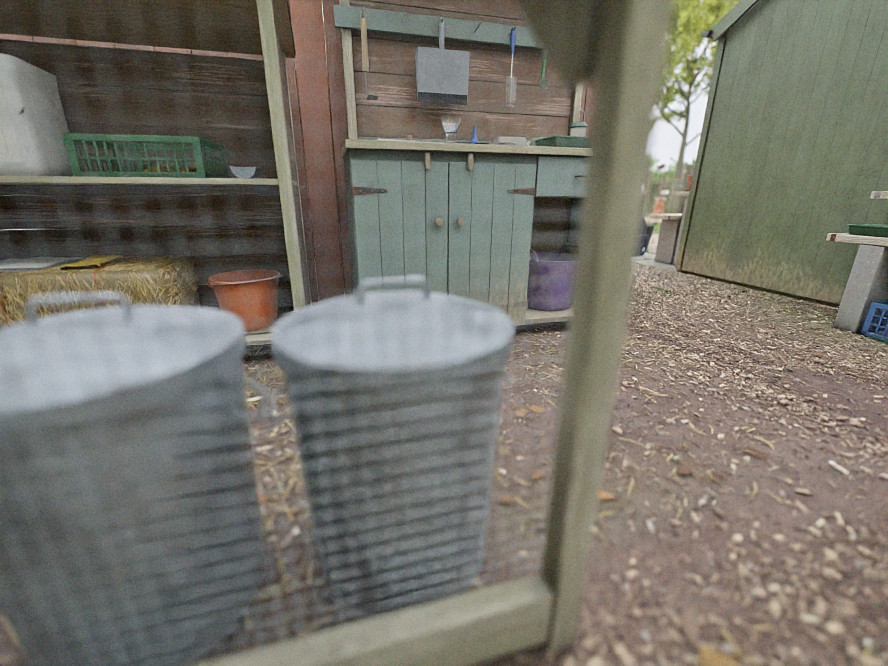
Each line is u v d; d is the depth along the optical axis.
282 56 1.633
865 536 0.831
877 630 0.651
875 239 1.945
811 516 0.890
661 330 2.117
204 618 0.601
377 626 0.540
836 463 1.068
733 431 1.208
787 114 2.681
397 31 1.812
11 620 0.505
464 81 1.887
